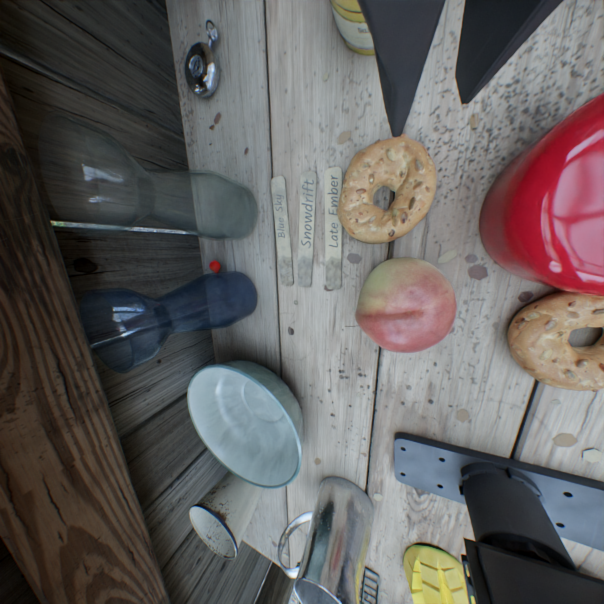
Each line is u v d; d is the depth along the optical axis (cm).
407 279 15.3
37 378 19.0
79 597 23.4
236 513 30.9
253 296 29.0
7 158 16.4
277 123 22.8
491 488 19.7
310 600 24.9
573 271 12.2
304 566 24.1
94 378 22.7
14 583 21.4
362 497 29.7
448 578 25.8
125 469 26.4
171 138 30.8
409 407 24.6
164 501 35.8
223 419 35.3
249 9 21.2
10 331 17.4
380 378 25.2
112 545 25.9
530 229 12.6
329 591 21.7
